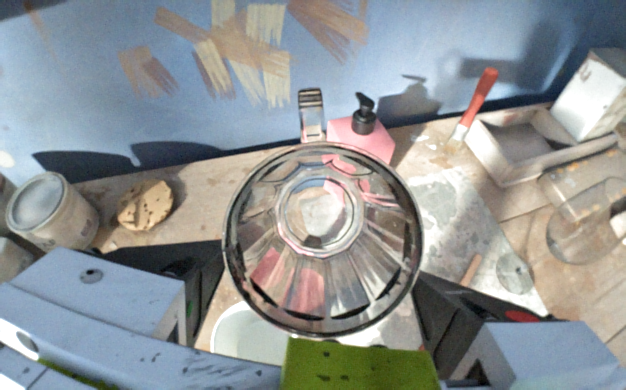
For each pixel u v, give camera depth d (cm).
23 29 33.2
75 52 38.2
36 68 38.0
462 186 50.7
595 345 6.0
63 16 33.9
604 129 49.5
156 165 60.2
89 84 42.7
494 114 55.1
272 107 55.2
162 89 46.9
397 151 56.6
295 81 51.7
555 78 66.6
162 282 7.3
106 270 7.2
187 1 37.3
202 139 57.5
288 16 42.2
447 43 51.8
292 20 42.8
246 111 54.6
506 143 55.8
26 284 5.9
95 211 47.8
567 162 51.6
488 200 48.6
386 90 58.0
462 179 51.7
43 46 36.0
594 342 6.1
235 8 39.6
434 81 58.8
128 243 44.9
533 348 6.2
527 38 54.2
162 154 58.2
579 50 60.0
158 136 54.4
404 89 58.8
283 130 60.6
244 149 62.4
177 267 9.3
